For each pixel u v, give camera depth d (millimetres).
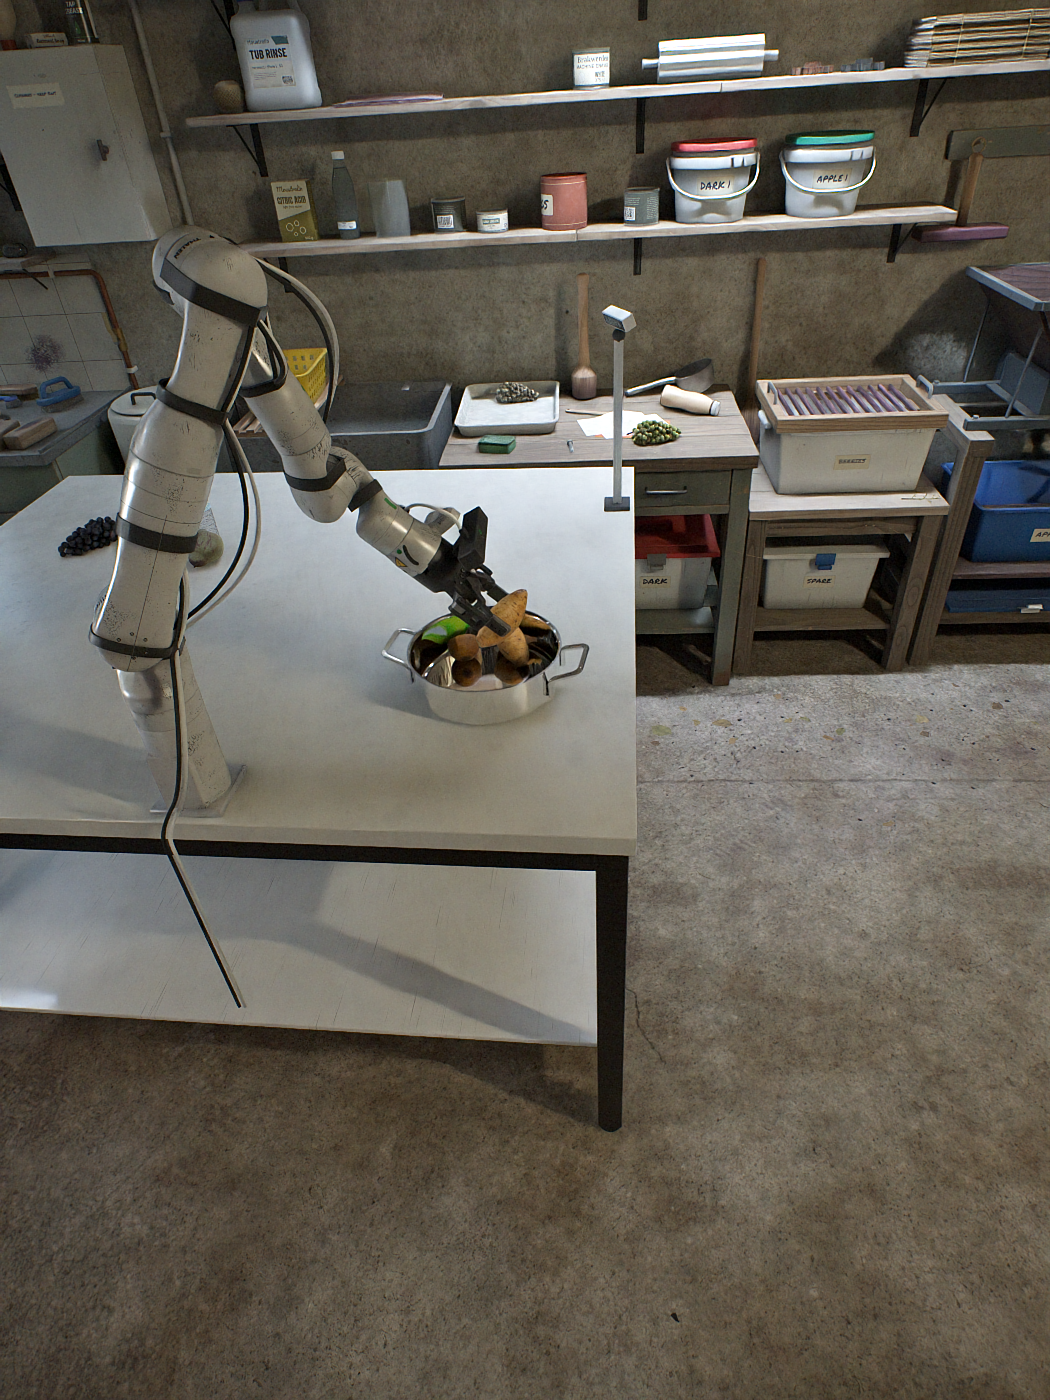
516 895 1812
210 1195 1576
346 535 1907
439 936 1737
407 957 1700
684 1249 1460
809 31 2223
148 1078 1771
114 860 1962
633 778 1204
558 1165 1584
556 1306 1403
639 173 2439
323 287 2674
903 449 2406
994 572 2571
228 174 2498
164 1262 1489
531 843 1136
